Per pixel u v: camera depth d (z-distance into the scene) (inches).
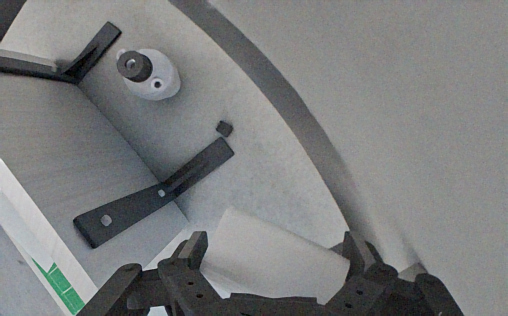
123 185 12.50
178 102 13.09
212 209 14.74
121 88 14.35
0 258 79.18
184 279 3.95
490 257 2.36
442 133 2.51
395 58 2.57
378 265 2.88
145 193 12.80
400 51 2.31
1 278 82.93
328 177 19.33
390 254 11.05
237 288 4.88
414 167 4.35
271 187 12.37
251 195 13.17
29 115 10.57
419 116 2.97
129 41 12.68
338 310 2.38
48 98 12.30
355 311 2.25
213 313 2.97
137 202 11.86
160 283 4.96
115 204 10.65
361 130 6.72
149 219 12.54
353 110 6.31
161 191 13.65
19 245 24.93
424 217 5.05
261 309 3.21
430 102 2.38
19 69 11.52
